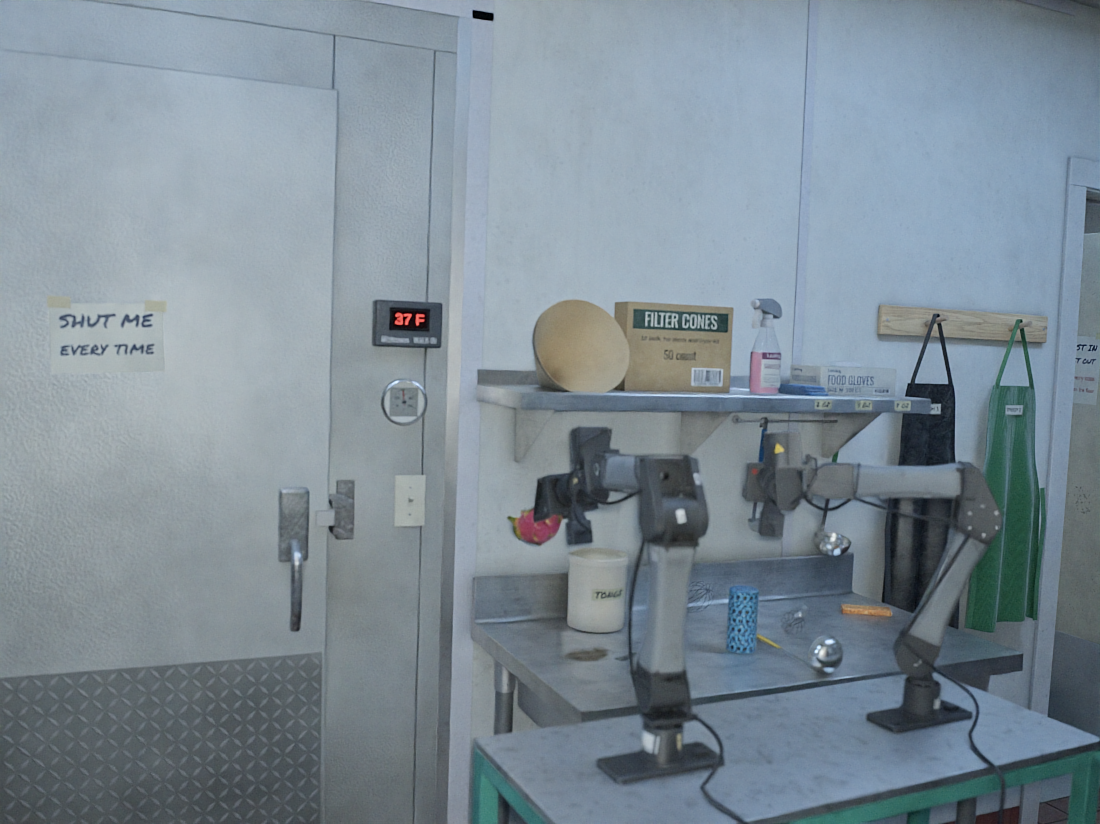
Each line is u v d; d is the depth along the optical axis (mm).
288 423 2001
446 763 2292
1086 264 3935
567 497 1790
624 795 1377
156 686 1937
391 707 2230
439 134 2171
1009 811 3054
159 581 1926
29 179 1781
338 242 2102
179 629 1948
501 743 1544
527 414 2229
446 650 2270
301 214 1979
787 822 1348
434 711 2274
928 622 1668
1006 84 2814
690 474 1494
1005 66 2807
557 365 2249
